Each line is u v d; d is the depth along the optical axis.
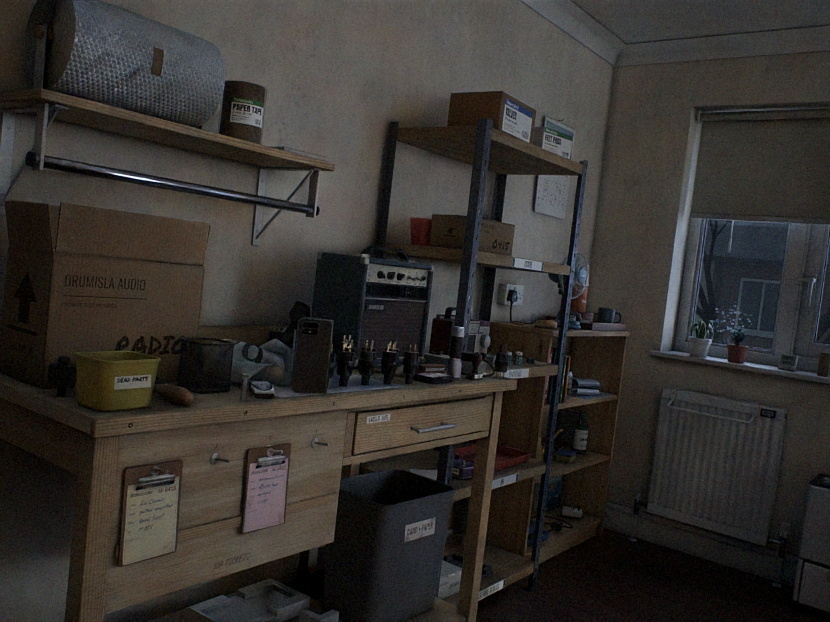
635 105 3.817
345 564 2.093
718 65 3.579
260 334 2.182
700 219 3.787
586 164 2.880
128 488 1.263
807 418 3.311
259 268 2.199
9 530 1.715
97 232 1.385
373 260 2.020
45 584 1.798
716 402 3.448
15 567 1.736
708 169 3.697
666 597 3.038
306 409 1.532
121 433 1.208
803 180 3.443
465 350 2.373
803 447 3.318
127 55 1.553
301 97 2.248
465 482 2.534
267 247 2.213
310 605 2.176
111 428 1.193
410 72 2.626
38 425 1.340
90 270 1.386
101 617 1.254
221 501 1.433
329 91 2.334
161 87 1.637
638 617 2.821
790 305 3.529
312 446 1.608
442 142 2.504
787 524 3.275
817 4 3.029
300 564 2.302
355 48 2.401
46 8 1.535
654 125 3.756
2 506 1.696
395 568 2.068
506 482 2.684
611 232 3.875
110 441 1.228
